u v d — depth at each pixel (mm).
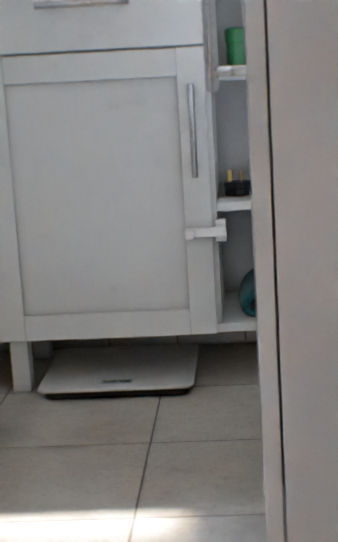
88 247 2143
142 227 2130
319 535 1121
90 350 2421
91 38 2051
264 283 1071
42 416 2086
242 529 1565
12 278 2155
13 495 1728
